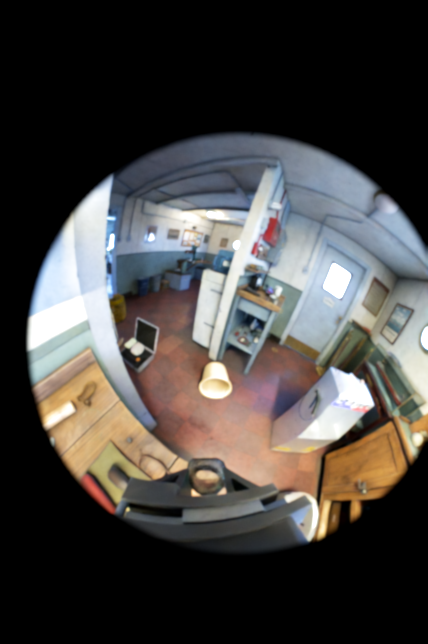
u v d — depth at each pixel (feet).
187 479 0.203
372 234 2.083
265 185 1.787
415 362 1.722
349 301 5.166
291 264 5.624
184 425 3.111
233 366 5.520
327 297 5.697
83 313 0.602
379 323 4.325
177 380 4.209
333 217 2.697
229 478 0.228
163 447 0.627
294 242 4.954
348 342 5.983
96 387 0.673
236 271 3.503
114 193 1.985
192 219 8.222
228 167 1.748
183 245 9.642
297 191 2.132
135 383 3.445
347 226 2.752
